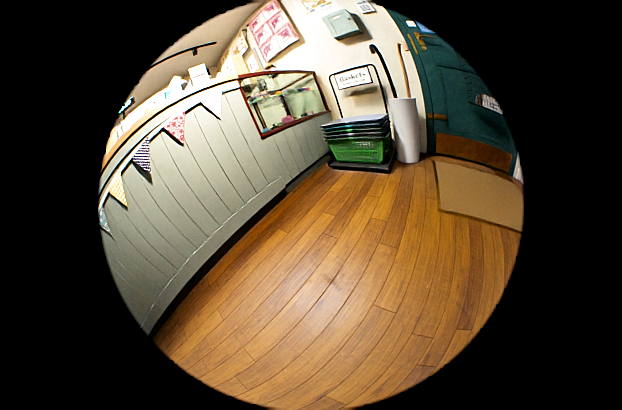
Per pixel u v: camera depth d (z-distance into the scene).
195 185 0.495
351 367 0.160
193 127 0.411
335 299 0.364
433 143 0.745
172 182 0.399
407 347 0.149
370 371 0.129
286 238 0.654
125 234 0.183
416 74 0.456
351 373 0.141
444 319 0.151
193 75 0.291
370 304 0.312
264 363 0.200
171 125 0.310
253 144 0.683
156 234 0.347
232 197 0.660
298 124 0.904
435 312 0.189
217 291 0.483
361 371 0.138
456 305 0.157
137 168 0.230
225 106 0.494
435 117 0.588
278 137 0.813
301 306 0.373
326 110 1.115
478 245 0.231
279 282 0.472
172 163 0.381
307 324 0.315
